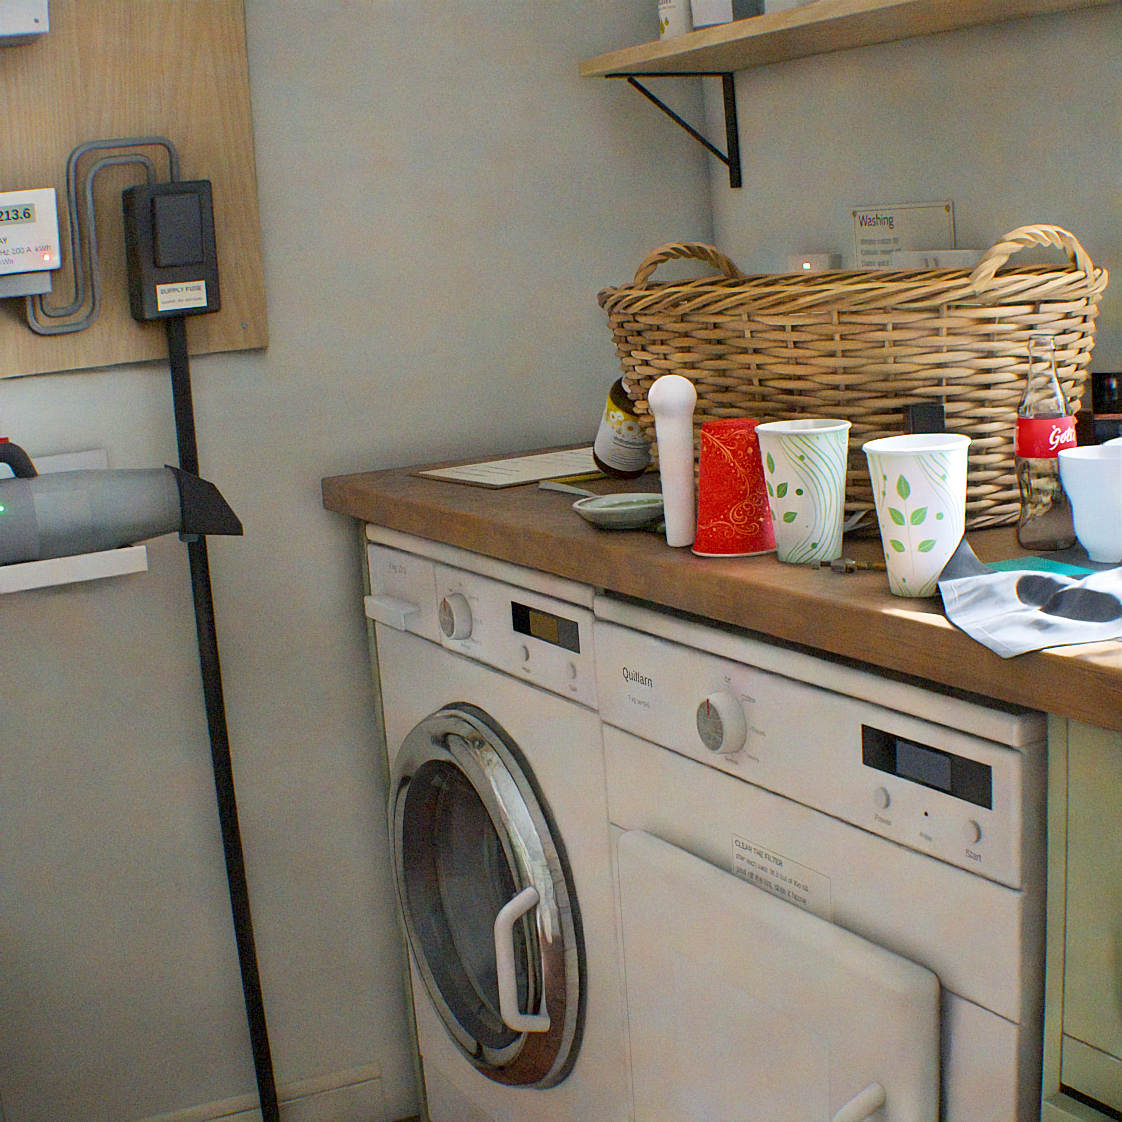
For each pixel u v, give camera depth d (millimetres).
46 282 2044
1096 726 1124
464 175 2338
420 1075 2421
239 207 2184
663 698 1603
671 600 1512
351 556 2330
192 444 2158
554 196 2402
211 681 2204
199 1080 2312
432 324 2343
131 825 2232
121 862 2231
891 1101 1296
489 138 2348
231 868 2246
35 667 2151
